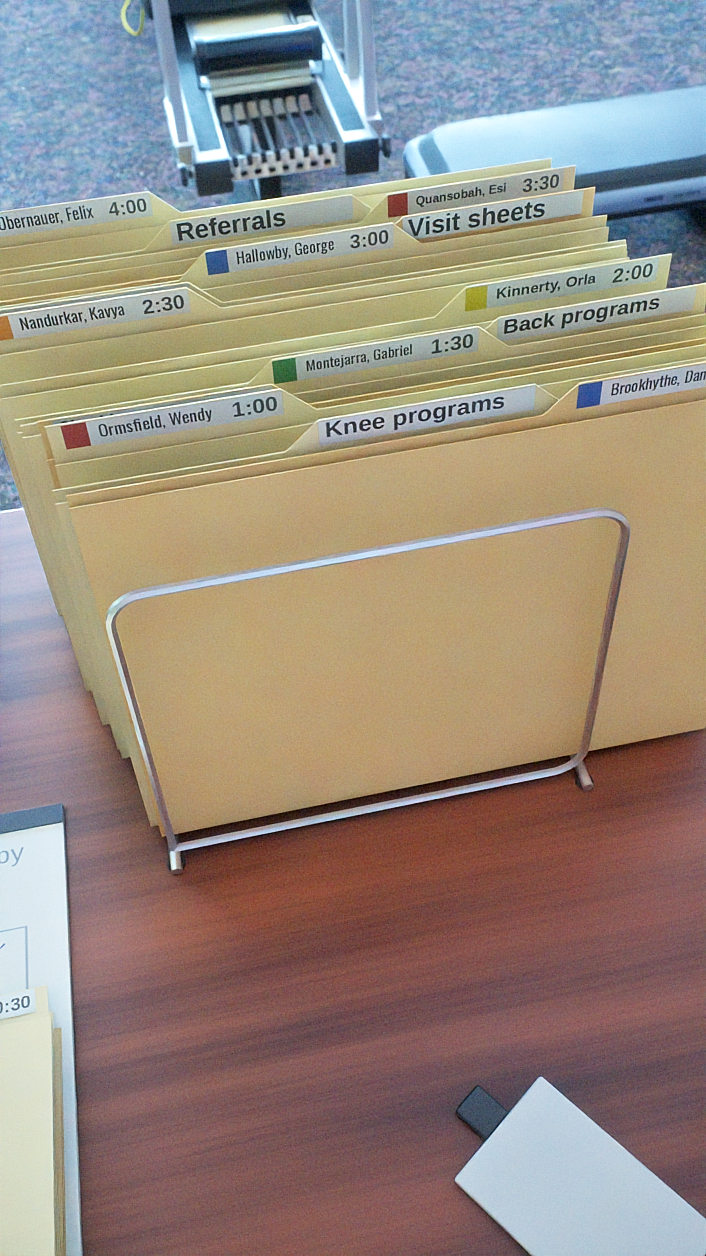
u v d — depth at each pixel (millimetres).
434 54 3632
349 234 559
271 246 555
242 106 2742
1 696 702
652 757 656
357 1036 561
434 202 585
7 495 2413
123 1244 507
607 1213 503
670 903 599
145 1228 511
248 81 2717
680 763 653
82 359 541
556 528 527
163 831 624
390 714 595
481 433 484
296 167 2604
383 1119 536
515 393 478
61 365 541
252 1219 511
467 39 3689
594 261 565
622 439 498
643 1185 510
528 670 592
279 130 2658
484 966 581
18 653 723
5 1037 539
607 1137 523
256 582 513
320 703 578
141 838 635
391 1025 563
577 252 560
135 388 521
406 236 566
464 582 539
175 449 488
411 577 530
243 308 544
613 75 3495
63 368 542
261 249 555
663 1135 527
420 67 3580
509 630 568
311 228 586
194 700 557
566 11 3788
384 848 625
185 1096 546
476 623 560
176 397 503
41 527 565
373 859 621
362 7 2468
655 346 511
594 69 3525
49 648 725
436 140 2876
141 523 477
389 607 540
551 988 572
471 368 515
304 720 584
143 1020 570
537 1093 535
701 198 2811
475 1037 558
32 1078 527
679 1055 549
